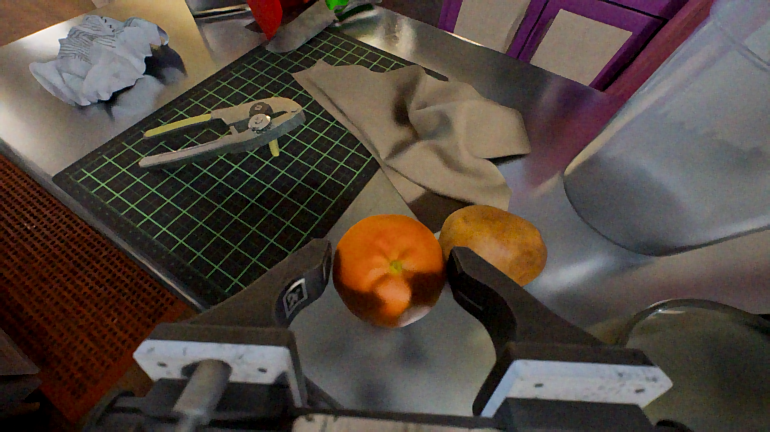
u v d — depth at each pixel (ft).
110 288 3.687
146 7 1.562
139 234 0.894
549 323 0.325
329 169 1.068
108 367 3.281
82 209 0.942
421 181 1.027
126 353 3.334
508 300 0.356
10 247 3.873
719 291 0.923
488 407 0.296
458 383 0.748
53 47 1.342
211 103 1.207
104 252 3.917
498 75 1.442
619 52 2.786
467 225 0.754
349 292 0.425
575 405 0.257
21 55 1.300
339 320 0.809
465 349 0.791
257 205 0.972
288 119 0.992
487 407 0.299
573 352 0.258
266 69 1.343
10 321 3.426
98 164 1.017
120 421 0.246
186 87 1.258
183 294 0.831
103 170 1.006
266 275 0.379
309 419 0.199
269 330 0.264
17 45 1.334
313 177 1.045
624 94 2.790
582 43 2.887
